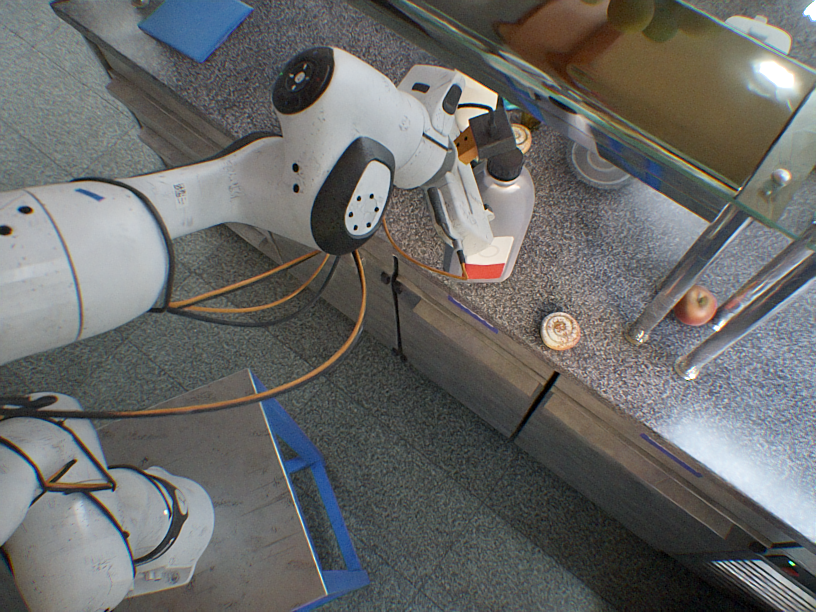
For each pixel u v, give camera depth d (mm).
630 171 769
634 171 765
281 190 605
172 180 586
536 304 1178
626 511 1647
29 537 652
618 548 1864
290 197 597
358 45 1408
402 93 649
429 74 687
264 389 1217
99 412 393
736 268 1200
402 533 1887
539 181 1275
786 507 1043
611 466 1448
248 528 1021
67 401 740
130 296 458
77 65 2545
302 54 580
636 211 1247
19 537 656
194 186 604
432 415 2014
